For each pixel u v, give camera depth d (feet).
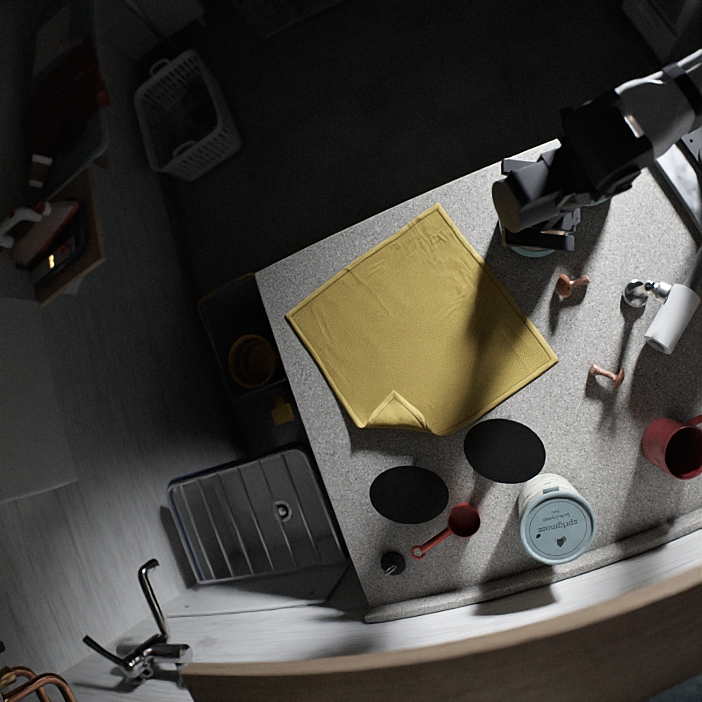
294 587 3.209
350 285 2.520
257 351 5.573
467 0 5.103
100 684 2.207
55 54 3.735
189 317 6.031
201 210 6.417
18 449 2.519
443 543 2.318
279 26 5.905
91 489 3.513
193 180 6.434
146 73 6.986
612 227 2.050
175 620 3.199
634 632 0.665
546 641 0.725
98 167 5.080
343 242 2.542
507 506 2.212
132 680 2.172
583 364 2.101
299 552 3.986
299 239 5.864
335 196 5.707
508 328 2.232
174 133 6.651
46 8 4.002
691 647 0.617
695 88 0.825
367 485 2.470
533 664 0.730
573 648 0.705
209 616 3.132
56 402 2.968
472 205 2.302
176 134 6.642
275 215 5.992
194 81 6.593
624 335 2.030
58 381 3.600
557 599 1.834
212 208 6.350
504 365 2.237
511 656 0.746
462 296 2.314
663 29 3.713
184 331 5.803
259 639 2.513
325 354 2.562
